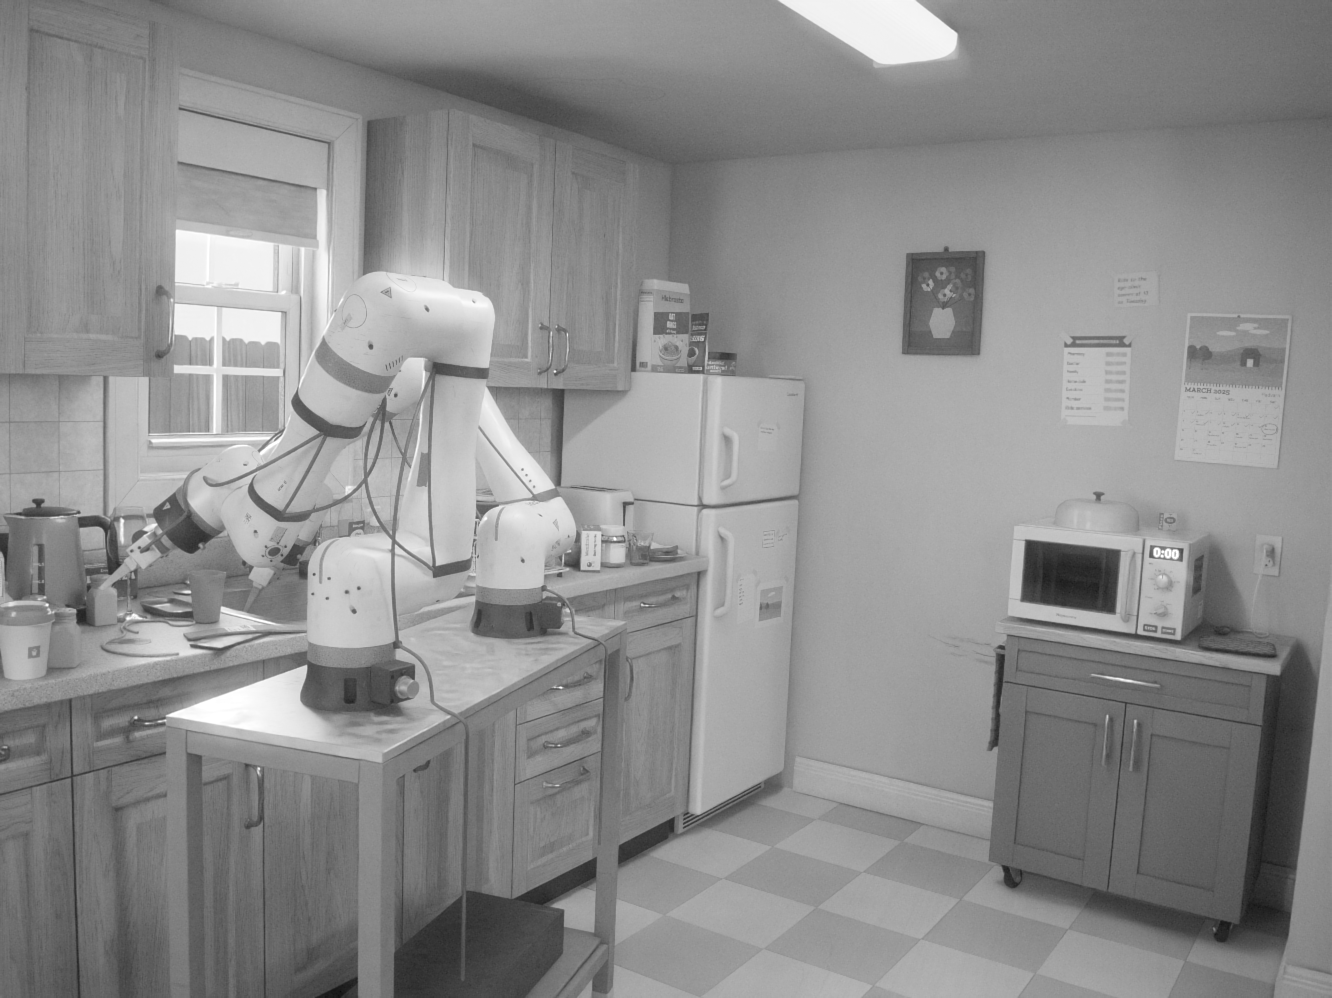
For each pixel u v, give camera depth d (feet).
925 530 12.600
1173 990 9.189
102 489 8.422
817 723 13.467
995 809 10.880
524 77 10.296
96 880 6.524
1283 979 8.804
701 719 11.816
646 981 9.104
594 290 11.389
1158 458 11.207
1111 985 9.258
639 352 12.193
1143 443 11.279
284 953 7.711
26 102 6.702
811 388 13.277
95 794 6.482
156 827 6.831
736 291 13.757
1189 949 9.907
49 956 6.314
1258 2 7.381
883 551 12.890
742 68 9.708
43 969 6.289
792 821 12.671
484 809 9.310
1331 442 10.346
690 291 14.116
